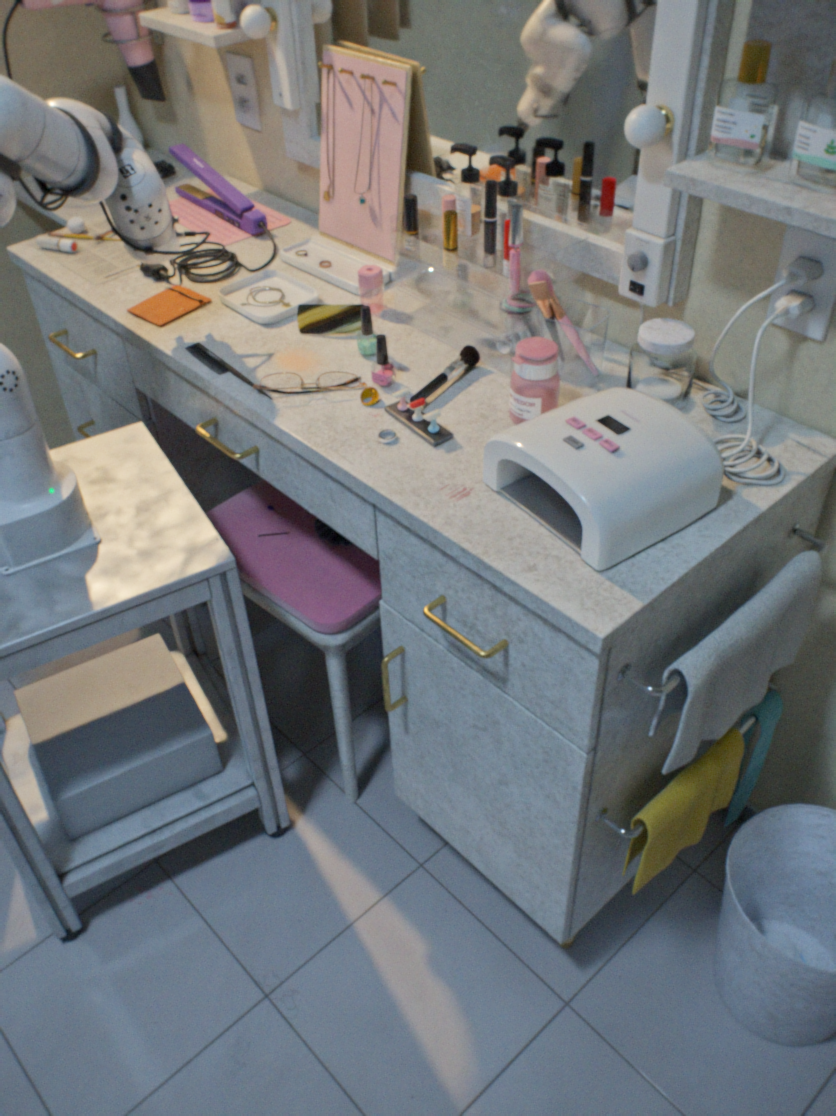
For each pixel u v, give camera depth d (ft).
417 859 5.307
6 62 5.563
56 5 5.520
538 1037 4.583
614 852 4.320
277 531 5.125
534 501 3.564
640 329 3.906
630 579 3.268
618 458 3.307
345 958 4.904
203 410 4.617
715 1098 4.360
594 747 3.575
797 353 3.801
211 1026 4.673
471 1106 4.370
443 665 4.030
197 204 5.807
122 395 5.327
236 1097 4.431
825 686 4.510
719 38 3.374
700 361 4.166
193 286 5.036
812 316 3.654
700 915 5.010
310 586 4.803
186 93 6.154
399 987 4.784
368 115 4.740
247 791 5.126
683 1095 4.374
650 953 4.869
